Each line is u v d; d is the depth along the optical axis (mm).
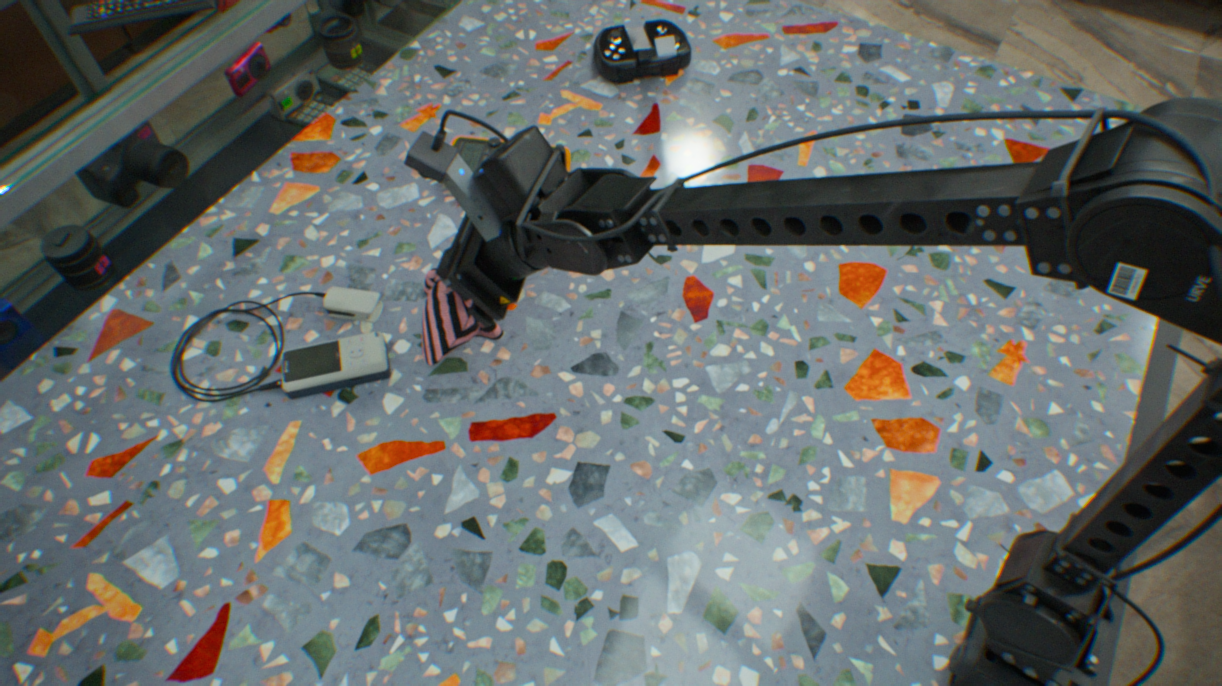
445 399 929
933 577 807
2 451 889
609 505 852
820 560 817
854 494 859
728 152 1174
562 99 1244
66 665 757
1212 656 1521
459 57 1307
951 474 873
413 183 1136
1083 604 587
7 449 891
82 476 872
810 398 929
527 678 751
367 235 1078
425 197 1120
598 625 779
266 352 967
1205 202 335
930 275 1037
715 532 835
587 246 633
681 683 748
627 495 859
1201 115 362
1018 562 631
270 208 1108
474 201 718
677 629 777
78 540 829
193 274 1039
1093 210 357
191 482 868
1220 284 338
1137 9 2774
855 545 826
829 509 849
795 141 530
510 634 775
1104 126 405
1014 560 639
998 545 826
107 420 913
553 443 895
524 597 795
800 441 897
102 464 880
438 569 812
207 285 1028
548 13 1379
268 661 760
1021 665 670
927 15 2750
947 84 1266
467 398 930
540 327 989
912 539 830
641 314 1000
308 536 832
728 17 1372
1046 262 403
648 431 904
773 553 821
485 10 1385
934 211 442
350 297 983
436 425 909
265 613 786
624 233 615
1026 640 638
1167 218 339
